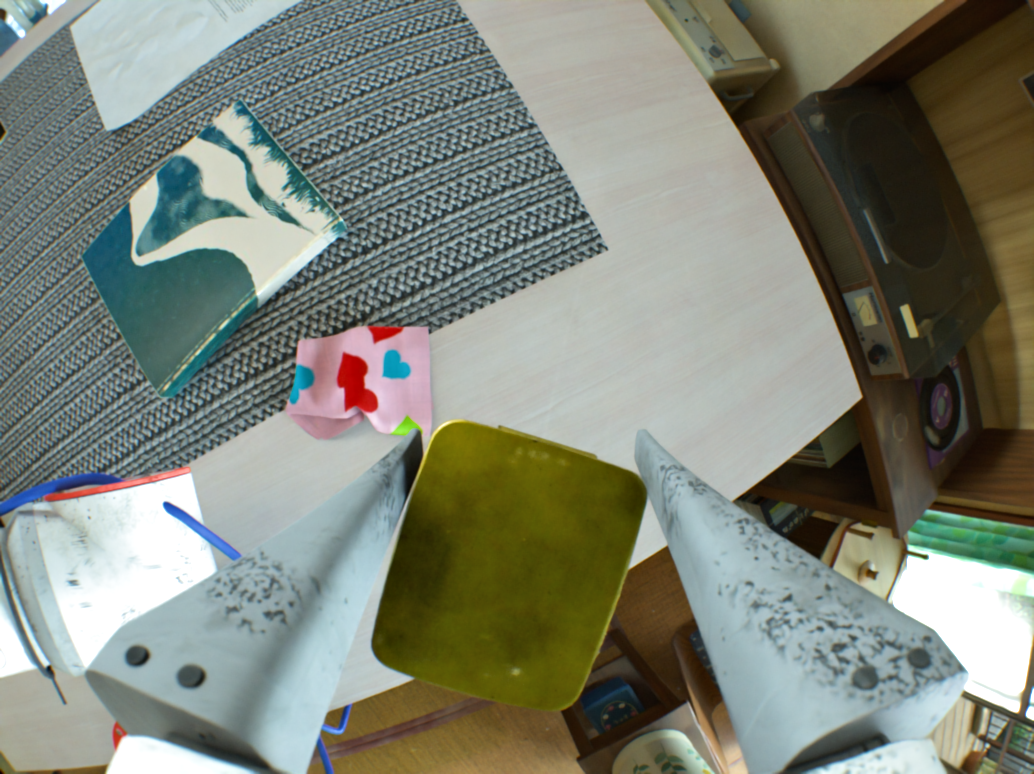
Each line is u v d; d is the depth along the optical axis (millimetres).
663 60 497
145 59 391
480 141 453
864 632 56
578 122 472
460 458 136
